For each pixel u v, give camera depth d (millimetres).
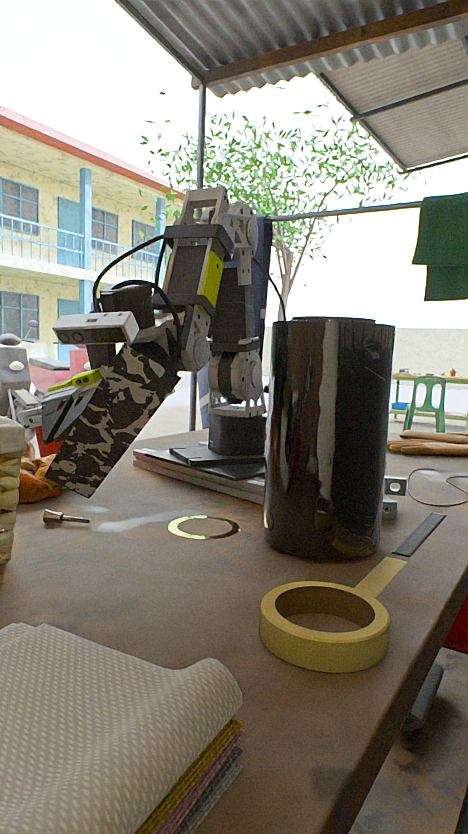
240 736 292
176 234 776
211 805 266
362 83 5831
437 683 1300
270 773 290
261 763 297
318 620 458
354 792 300
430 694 1247
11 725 264
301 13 2167
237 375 886
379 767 343
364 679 378
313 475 570
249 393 901
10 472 530
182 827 244
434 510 805
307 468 572
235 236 823
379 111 6235
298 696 356
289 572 556
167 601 481
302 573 555
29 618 442
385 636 402
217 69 2541
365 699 356
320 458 566
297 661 388
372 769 328
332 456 564
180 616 455
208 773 263
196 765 254
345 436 562
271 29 2276
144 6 2234
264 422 933
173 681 290
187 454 912
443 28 2175
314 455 568
